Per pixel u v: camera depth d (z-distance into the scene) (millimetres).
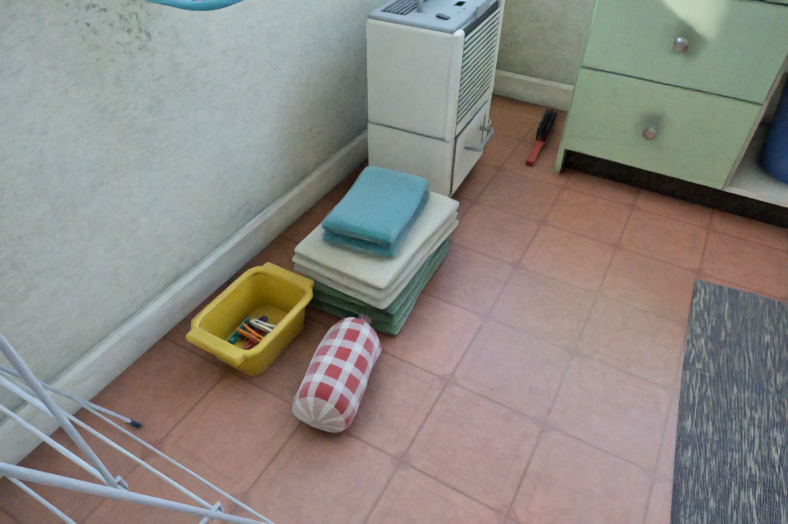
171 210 1119
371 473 974
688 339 1205
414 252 1180
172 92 1024
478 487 957
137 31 919
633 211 1559
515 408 1076
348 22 1441
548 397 1096
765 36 1225
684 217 1541
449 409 1073
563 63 1930
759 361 1161
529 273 1363
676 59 1337
